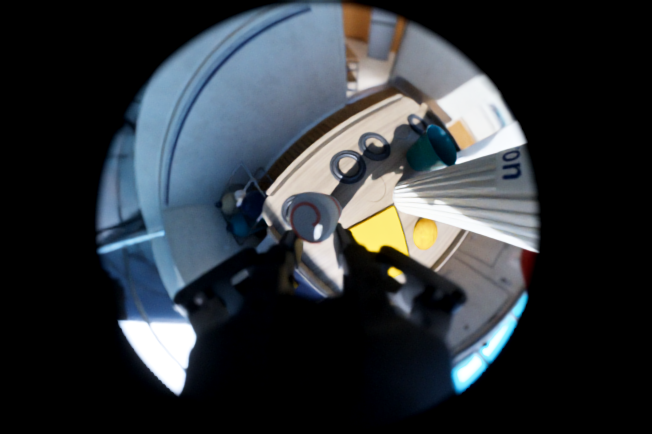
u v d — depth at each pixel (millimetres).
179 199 332
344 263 62
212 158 406
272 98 336
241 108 278
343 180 197
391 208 180
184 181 307
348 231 91
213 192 626
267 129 563
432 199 72
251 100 270
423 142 86
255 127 476
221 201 616
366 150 174
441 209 62
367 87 528
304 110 576
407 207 139
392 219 182
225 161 521
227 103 193
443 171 51
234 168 649
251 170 835
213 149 363
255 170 879
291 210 75
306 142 847
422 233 153
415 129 127
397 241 186
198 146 257
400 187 154
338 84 395
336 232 83
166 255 241
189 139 178
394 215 180
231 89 138
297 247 77
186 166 264
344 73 282
